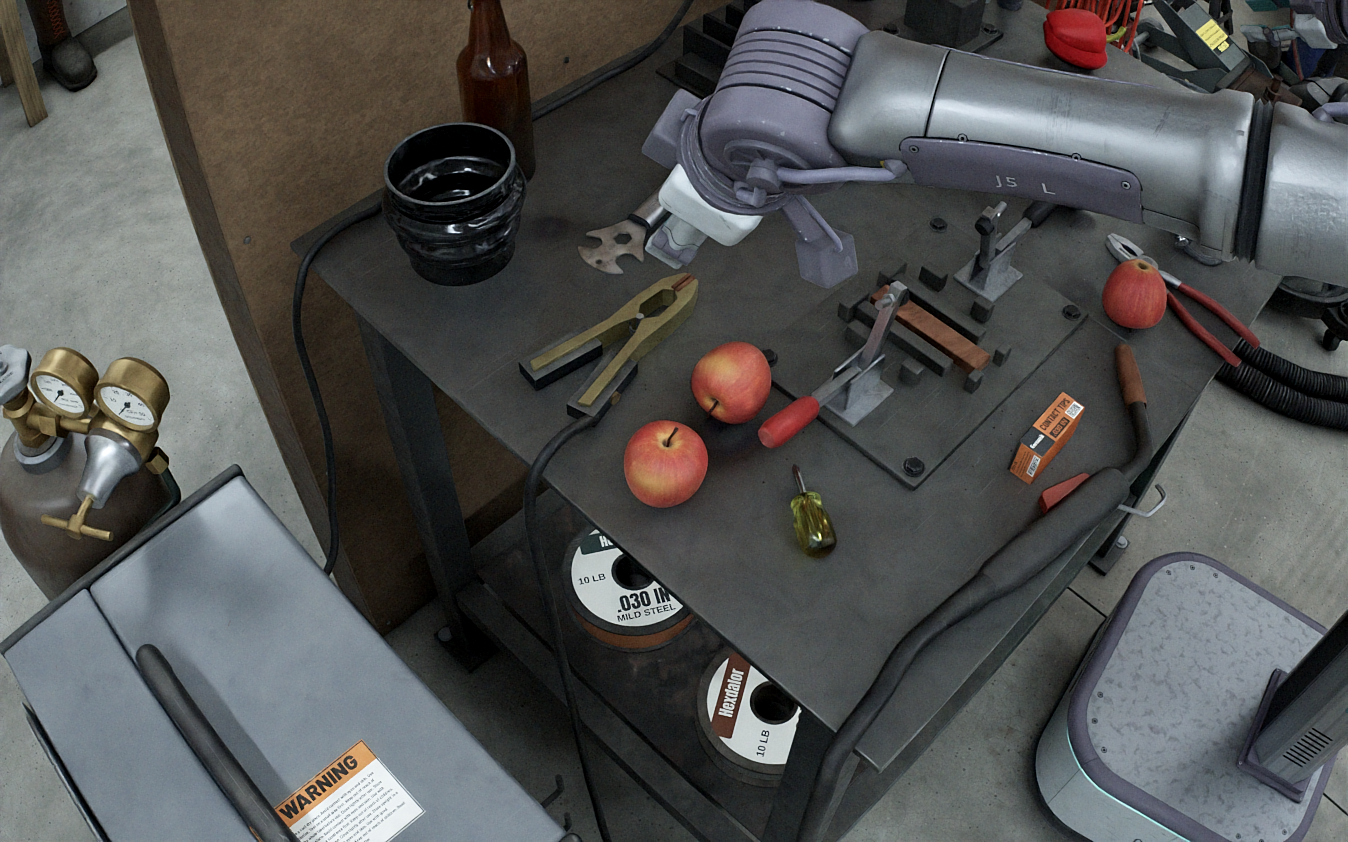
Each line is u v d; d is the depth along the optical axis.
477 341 1.002
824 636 0.830
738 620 0.837
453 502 1.437
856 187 1.144
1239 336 1.035
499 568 1.603
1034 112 0.410
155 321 2.168
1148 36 2.876
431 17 1.087
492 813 0.742
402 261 1.064
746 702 1.426
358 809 0.737
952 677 0.809
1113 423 0.961
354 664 0.808
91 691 0.777
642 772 1.424
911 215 1.120
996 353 0.978
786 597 0.850
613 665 1.514
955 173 0.448
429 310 1.024
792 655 0.820
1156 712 1.410
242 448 1.974
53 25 2.645
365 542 1.561
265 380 1.294
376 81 1.088
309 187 1.107
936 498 0.908
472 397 0.962
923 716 0.790
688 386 0.974
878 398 0.956
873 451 0.926
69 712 0.764
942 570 0.866
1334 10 1.046
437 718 0.784
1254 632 1.483
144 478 0.941
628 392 0.969
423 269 1.037
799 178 0.470
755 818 1.384
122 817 0.716
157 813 0.722
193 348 2.122
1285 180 0.355
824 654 0.821
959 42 1.298
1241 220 0.376
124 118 2.624
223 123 0.973
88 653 0.798
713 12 1.352
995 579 0.831
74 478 0.876
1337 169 0.346
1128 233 1.120
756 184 0.485
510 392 0.966
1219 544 1.888
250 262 1.106
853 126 0.446
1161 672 1.448
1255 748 1.348
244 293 1.132
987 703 1.703
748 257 1.075
